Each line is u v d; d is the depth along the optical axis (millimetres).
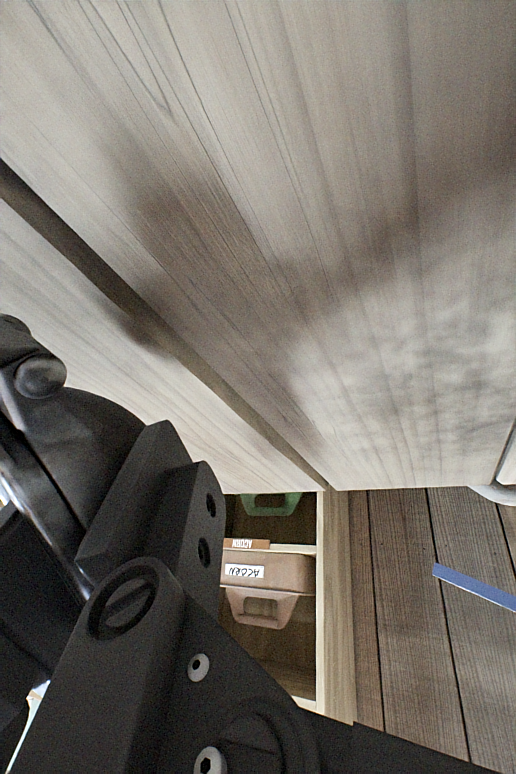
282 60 58
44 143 72
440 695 890
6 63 61
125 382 163
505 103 60
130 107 65
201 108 64
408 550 1082
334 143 68
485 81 58
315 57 57
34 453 66
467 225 80
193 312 115
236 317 116
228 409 179
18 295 115
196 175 75
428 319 108
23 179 79
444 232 82
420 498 1140
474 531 1029
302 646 1070
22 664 57
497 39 53
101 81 62
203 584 57
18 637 57
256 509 1182
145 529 57
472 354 122
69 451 67
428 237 84
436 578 1014
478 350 119
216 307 112
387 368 134
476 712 848
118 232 90
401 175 72
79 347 140
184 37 56
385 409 161
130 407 187
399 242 85
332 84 60
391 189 74
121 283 116
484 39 54
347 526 1174
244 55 57
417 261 90
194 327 122
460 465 223
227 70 59
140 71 60
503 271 90
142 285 106
